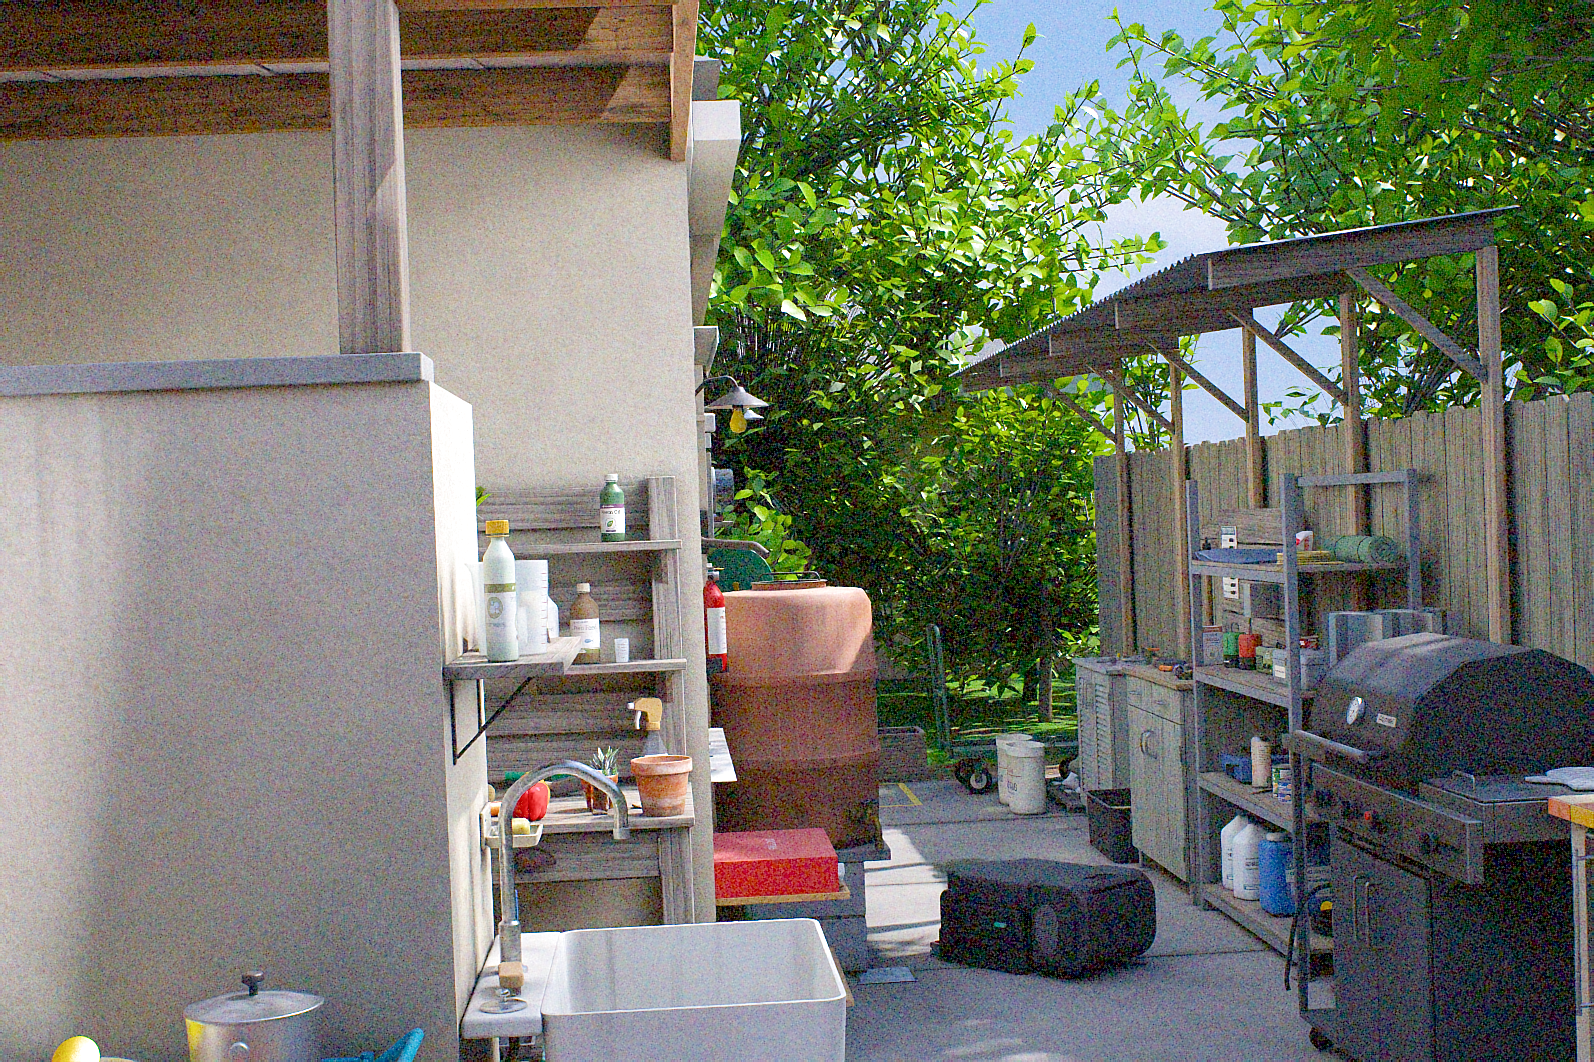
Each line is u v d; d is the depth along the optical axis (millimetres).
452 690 2908
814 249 13525
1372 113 8083
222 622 2787
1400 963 4771
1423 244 5809
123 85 4432
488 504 5089
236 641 2789
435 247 5095
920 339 14874
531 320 5114
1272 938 6684
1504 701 4592
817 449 14078
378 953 2807
